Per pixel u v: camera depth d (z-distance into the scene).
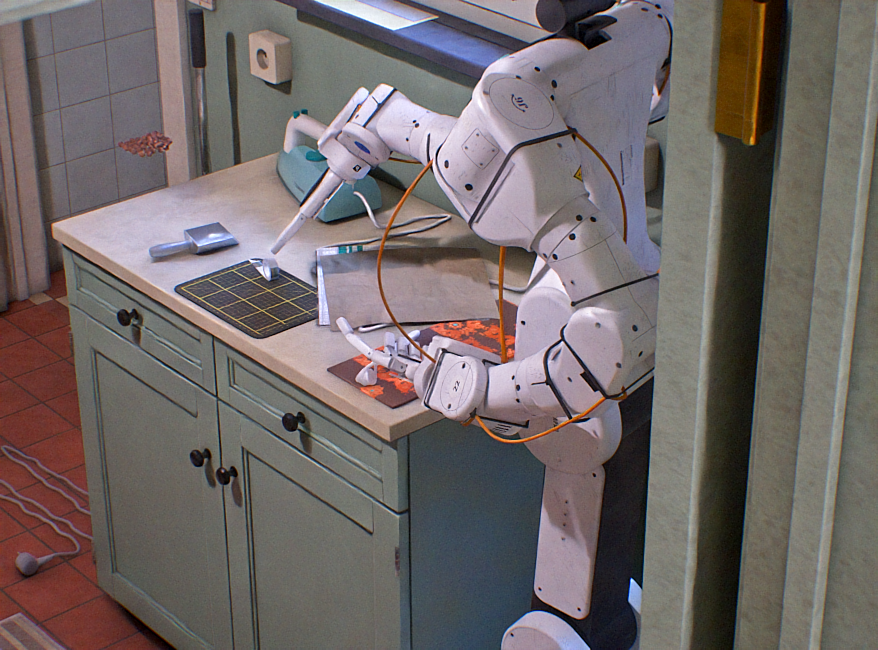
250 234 3.312
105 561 3.663
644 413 2.561
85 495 4.165
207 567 3.362
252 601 3.264
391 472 2.800
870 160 1.234
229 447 3.149
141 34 5.054
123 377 3.381
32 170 4.886
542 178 2.157
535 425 2.546
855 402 1.314
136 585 3.609
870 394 1.301
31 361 4.701
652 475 1.489
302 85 3.618
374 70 3.432
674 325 1.419
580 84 2.335
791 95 1.272
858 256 1.264
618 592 2.744
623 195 2.270
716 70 1.313
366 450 2.848
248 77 3.751
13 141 4.819
